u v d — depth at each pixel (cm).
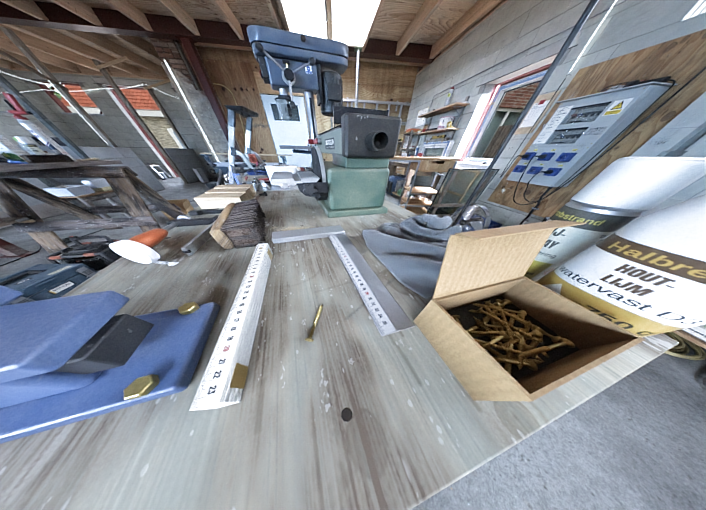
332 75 80.3
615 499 49.0
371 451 10.1
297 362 14.3
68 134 422.8
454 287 14.3
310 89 82.6
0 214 194.3
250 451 10.0
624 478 52.2
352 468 9.6
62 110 409.1
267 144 388.2
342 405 12.0
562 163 128.4
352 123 30.4
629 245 12.8
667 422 63.5
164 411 11.5
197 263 26.3
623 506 48.0
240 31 235.1
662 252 11.6
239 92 320.5
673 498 49.3
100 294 11.4
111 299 11.7
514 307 18.2
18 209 135.9
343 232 35.4
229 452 10.0
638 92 95.2
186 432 10.7
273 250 30.1
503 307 18.2
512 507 47.5
